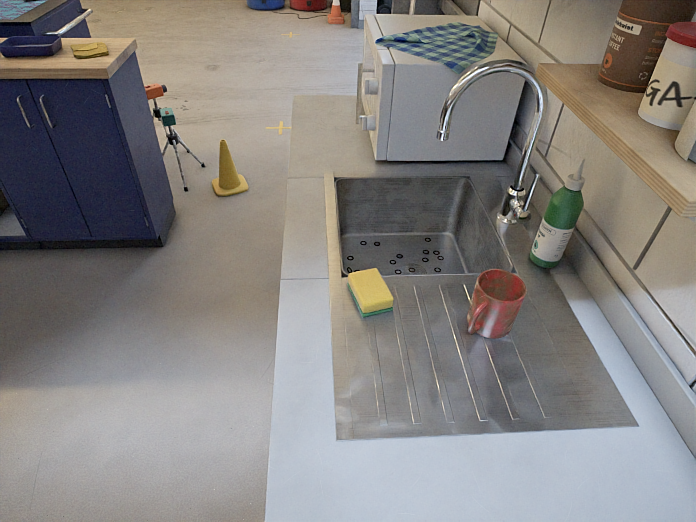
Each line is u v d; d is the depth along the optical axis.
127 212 2.152
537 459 0.647
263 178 2.890
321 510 0.589
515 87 1.135
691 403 0.657
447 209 1.278
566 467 0.640
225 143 2.618
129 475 1.494
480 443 0.663
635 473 0.635
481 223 1.122
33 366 1.798
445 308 0.860
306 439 0.661
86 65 1.723
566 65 0.706
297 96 1.601
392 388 0.727
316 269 0.933
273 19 5.707
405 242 1.288
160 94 2.902
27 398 1.692
